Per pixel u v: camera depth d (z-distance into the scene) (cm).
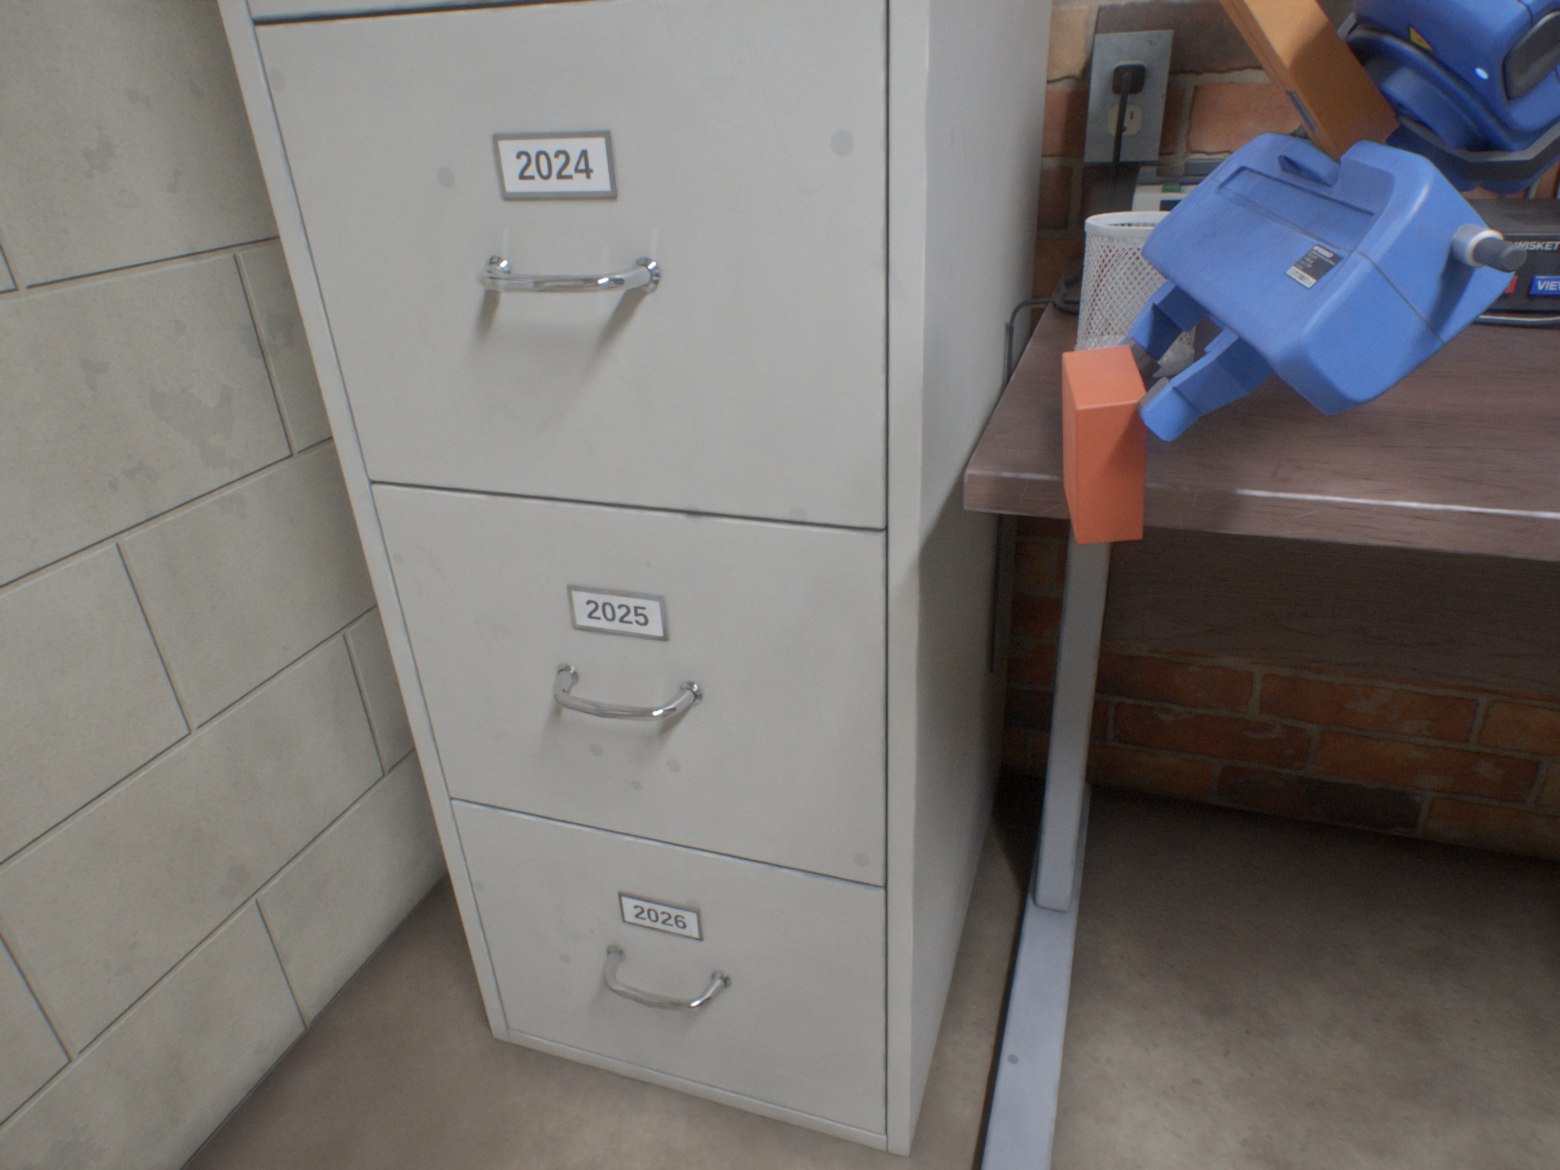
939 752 85.0
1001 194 83.3
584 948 97.1
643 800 85.1
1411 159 31.8
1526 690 102.3
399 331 71.3
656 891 89.8
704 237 61.0
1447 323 32.1
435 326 70.2
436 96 62.4
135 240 82.6
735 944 89.6
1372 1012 108.0
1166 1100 99.8
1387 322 32.0
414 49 61.5
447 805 93.9
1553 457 51.8
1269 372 37.9
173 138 84.8
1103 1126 97.7
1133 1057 104.3
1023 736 144.1
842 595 69.4
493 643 82.4
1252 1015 108.3
